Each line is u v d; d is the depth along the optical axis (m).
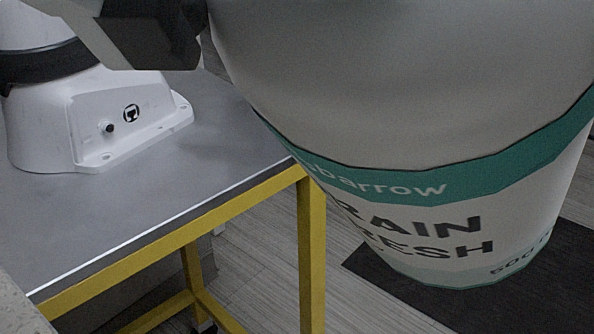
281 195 1.831
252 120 0.679
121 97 0.605
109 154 0.605
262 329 1.374
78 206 0.541
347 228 1.685
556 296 1.440
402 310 1.416
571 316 1.380
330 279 1.509
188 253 1.146
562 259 1.554
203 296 1.207
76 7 0.072
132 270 0.517
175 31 0.083
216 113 0.695
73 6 0.072
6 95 0.555
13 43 0.519
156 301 1.385
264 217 1.736
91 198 0.551
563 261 1.547
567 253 1.571
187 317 1.410
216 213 0.565
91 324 1.247
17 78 0.536
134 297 1.323
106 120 0.597
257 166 0.593
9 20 0.506
